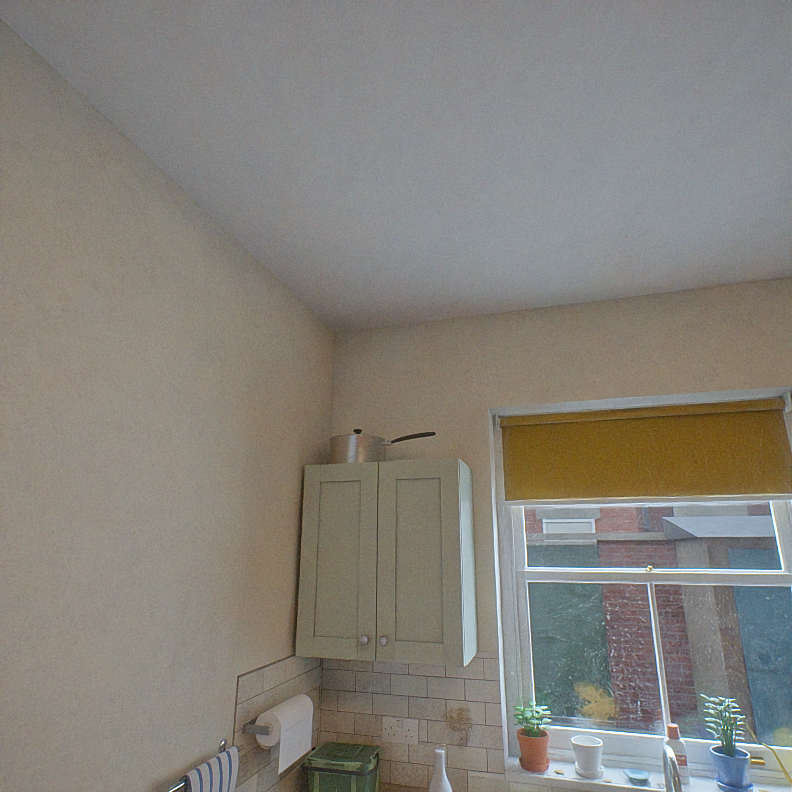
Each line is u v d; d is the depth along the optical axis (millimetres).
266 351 2008
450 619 1850
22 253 1094
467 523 2070
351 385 2566
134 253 1396
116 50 1159
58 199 1187
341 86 1249
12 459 1041
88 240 1257
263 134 1394
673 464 2180
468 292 2252
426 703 2089
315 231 1820
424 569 1929
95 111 1308
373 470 2078
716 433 2170
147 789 1298
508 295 2278
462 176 1550
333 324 2575
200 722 1498
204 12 1077
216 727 1563
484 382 2375
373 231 1819
